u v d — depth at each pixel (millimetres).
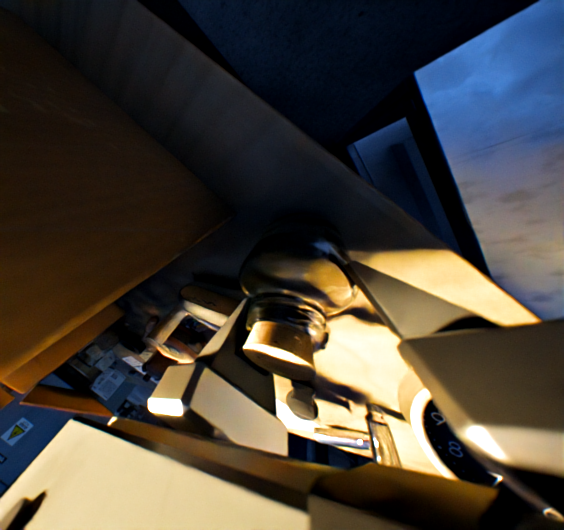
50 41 116
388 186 576
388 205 90
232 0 587
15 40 93
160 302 262
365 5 492
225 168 114
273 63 627
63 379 1923
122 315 341
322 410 237
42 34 116
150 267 59
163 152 115
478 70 149
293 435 1508
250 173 109
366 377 166
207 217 99
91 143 77
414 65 511
